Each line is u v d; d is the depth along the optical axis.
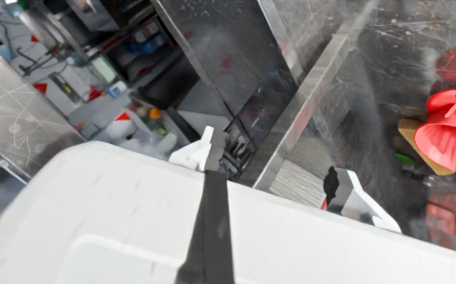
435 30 0.408
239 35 0.500
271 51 0.472
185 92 2.066
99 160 0.107
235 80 0.622
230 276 0.076
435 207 0.668
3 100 0.168
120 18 1.406
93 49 2.489
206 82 0.723
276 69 0.496
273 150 0.368
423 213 0.725
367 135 0.663
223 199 0.105
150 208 0.096
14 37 2.614
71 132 0.194
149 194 0.101
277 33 0.444
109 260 0.080
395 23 0.440
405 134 0.539
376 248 0.109
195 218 0.097
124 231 0.086
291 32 0.475
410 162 0.625
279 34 0.448
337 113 0.599
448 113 0.413
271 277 0.087
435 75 0.454
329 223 0.113
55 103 2.853
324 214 0.118
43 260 0.073
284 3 0.459
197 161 0.145
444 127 0.462
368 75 0.543
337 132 0.600
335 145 0.591
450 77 0.441
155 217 0.093
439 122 0.398
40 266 0.072
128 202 0.095
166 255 0.084
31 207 0.084
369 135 0.658
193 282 0.081
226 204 0.103
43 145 0.183
